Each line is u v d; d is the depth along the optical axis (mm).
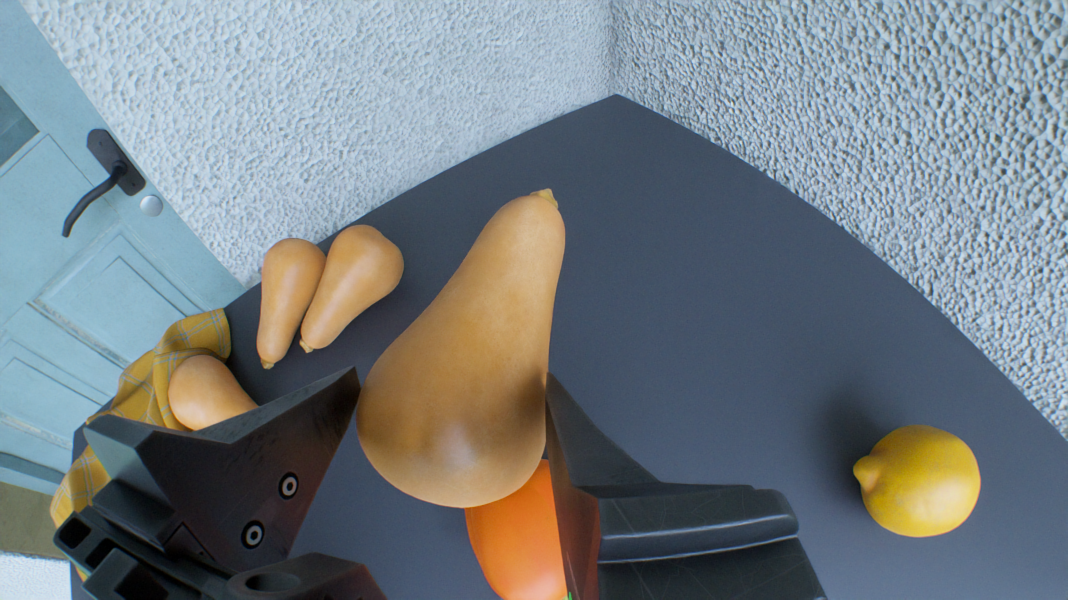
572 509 65
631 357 280
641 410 256
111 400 300
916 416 208
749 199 364
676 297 306
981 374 208
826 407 232
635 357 280
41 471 431
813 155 364
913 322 254
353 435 265
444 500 103
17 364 341
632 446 242
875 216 327
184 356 258
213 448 64
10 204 253
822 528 184
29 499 391
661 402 257
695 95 465
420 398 100
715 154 414
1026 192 162
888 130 265
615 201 379
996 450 168
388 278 308
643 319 298
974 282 240
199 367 244
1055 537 111
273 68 300
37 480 414
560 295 320
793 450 220
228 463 68
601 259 337
